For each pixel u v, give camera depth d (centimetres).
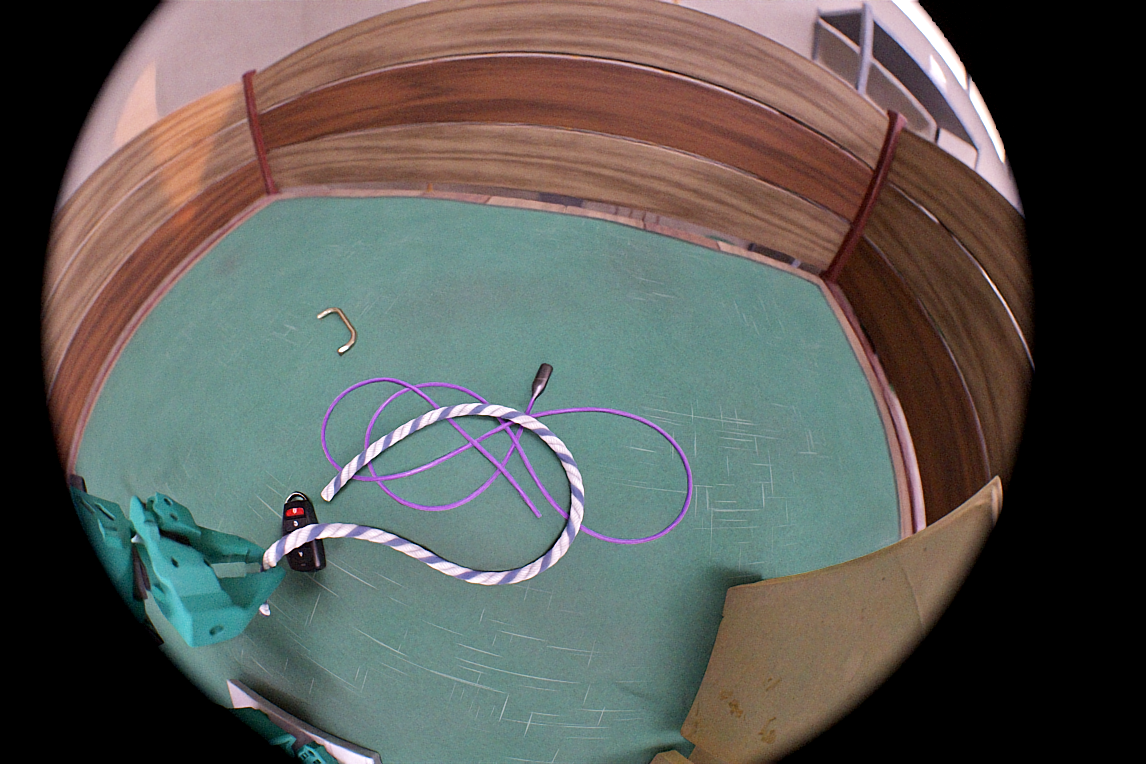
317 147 53.3
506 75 39.1
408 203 53.7
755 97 30.7
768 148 35.7
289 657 6.8
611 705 8.3
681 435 24.1
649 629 12.9
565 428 24.5
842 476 19.1
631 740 5.3
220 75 58.7
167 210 29.8
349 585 13.5
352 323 31.1
